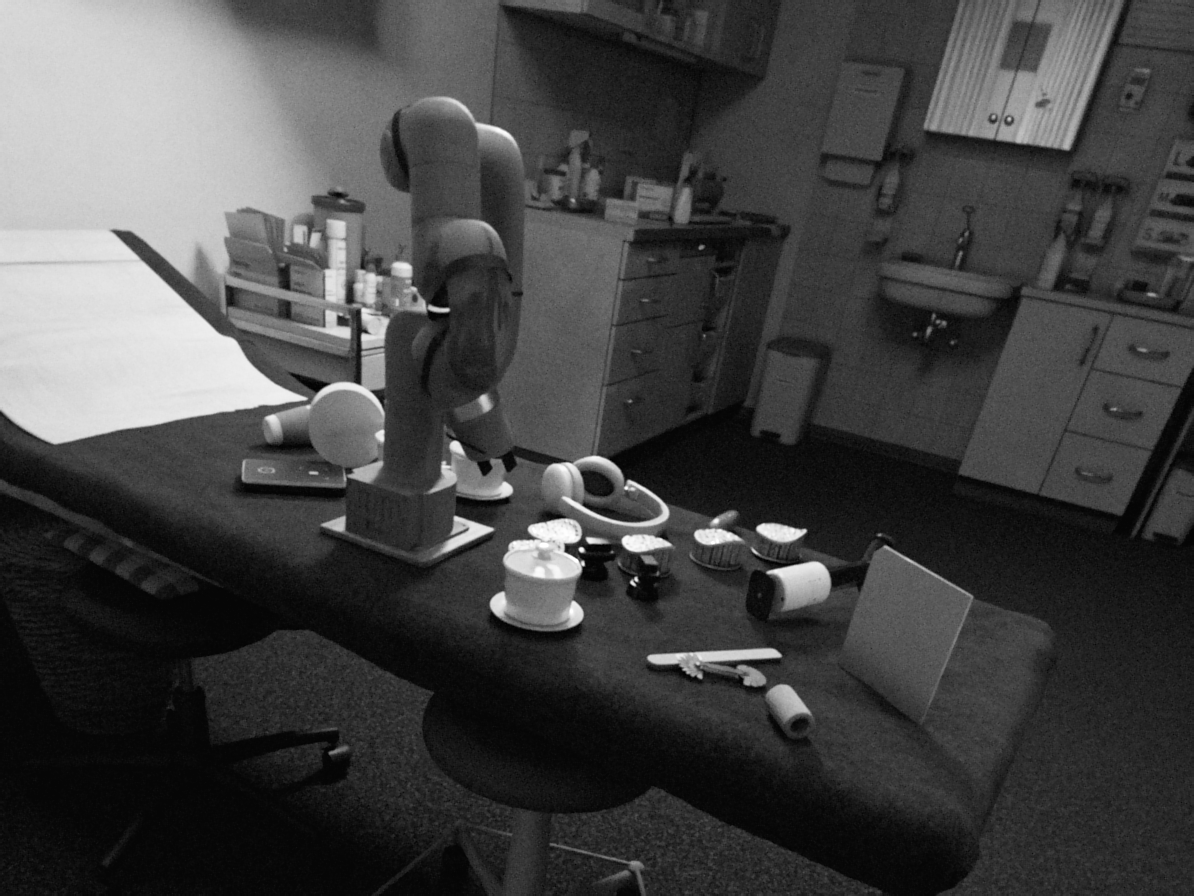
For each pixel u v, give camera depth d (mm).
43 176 2017
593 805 1196
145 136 2183
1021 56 3793
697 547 1410
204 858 1708
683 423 4386
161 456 1494
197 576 1346
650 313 3578
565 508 1437
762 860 1919
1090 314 3806
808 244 4579
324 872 1698
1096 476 4007
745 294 4429
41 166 2005
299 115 2541
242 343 1949
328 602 1208
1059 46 3721
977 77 3878
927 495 4323
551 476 1466
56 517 1804
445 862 1731
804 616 1306
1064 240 3775
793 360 4543
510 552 1158
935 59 4047
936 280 3996
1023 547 3869
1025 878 1986
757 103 4426
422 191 1046
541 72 3389
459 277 1035
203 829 1773
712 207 4038
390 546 1290
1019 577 3556
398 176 1112
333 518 1376
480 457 1184
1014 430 4110
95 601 1455
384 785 1961
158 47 2134
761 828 1014
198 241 2409
